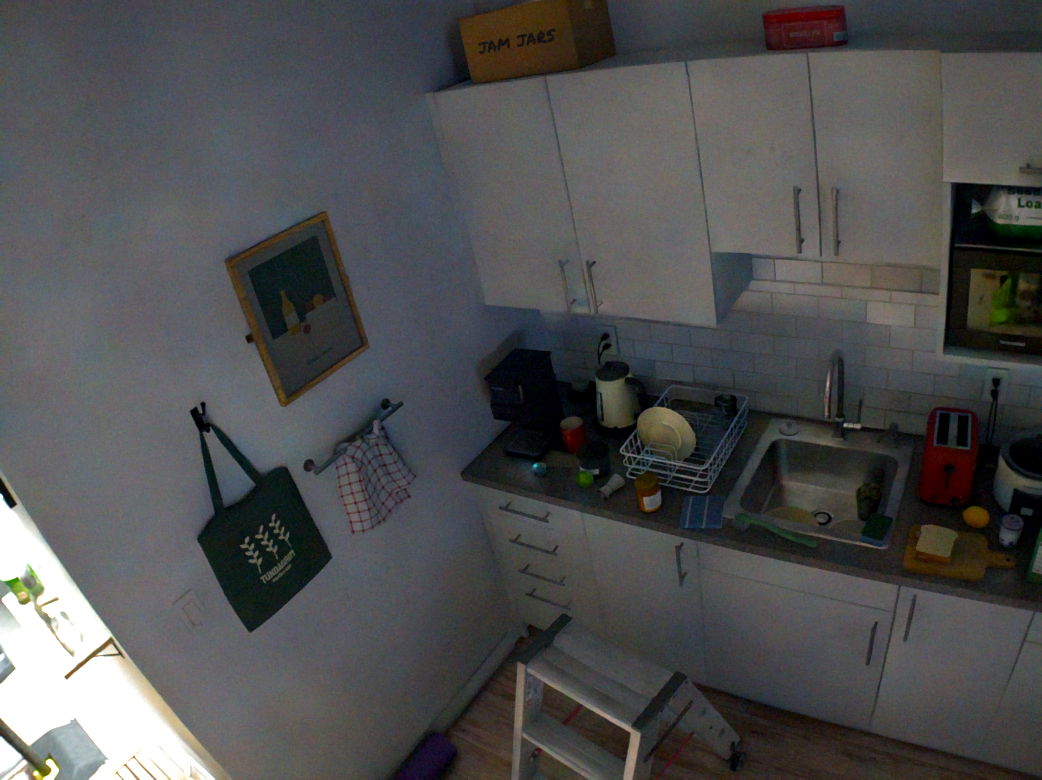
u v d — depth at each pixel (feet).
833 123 4.878
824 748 6.928
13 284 3.972
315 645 6.482
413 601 7.607
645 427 7.205
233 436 5.564
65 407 4.363
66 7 3.945
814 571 5.978
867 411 7.046
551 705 8.363
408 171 6.839
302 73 5.653
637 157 5.961
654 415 7.076
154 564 5.029
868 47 4.552
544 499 7.410
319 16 5.689
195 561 5.341
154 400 4.945
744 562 6.411
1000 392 6.005
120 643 4.792
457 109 6.746
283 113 5.567
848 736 6.968
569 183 6.484
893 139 4.675
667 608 7.397
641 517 6.749
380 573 7.141
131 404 4.790
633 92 5.666
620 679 5.732
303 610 6.330
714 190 5.719
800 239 5.367
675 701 5.521
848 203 5.121
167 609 5.138
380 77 6.369
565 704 8.335
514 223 7.087
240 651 5.755
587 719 8.071
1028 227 4.461
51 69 3.951
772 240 5.648
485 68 6.465
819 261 6.570
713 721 6.327
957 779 6.094
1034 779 5.821
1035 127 3.894
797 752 6.985
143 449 4.900
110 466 4.683
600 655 6.008
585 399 8.724
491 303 7.836
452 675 8.328
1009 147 4.060
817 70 4.742
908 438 6.771
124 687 9.658
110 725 8.985
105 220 4.460
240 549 5.587
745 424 7.549
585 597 8.136
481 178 7.025
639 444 7.443
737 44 5.772
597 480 7.395
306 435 6.195
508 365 7.778
